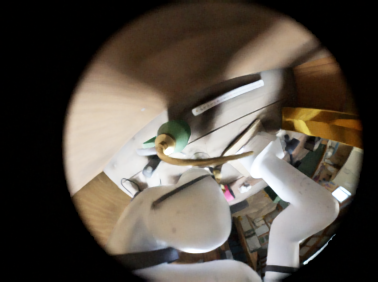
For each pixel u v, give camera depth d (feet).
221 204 0.191
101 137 0.211
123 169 0.777
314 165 3.812
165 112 0.644
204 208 0.167
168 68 0.181
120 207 0.779
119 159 0.710
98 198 0.499
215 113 0.731
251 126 0.810
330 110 0.277
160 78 0.207
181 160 0.222
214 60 0.243
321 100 0.456
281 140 1.033
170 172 0.917
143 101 0.274
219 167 1.008
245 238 7.128
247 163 0.752
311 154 3.950
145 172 0.617
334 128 0.290
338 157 2.355
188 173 0.389
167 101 0.465
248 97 0.709
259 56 0.277
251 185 1.350
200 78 0.377
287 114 0.763
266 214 15.825
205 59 0.217
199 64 0.237
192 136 0.786
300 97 0.723
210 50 0.173
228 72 0.433
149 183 0.942
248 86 0.565
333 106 0.342
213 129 0.793
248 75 0.610
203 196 0.201
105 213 0.483
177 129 0.482
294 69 0.561
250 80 0.634
